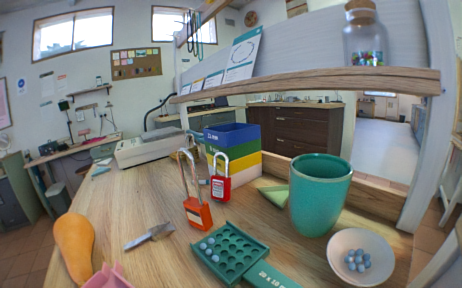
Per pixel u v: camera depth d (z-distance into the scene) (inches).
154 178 15.66
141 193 12.82
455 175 30.63
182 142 22.87
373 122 203.60
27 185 37.55
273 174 14.64
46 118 45.86
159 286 5.13
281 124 77.57
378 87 4.65
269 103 78.57
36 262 19.50
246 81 10.39
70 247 4.44
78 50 48.89
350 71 5.34
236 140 12.20
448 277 2.15
